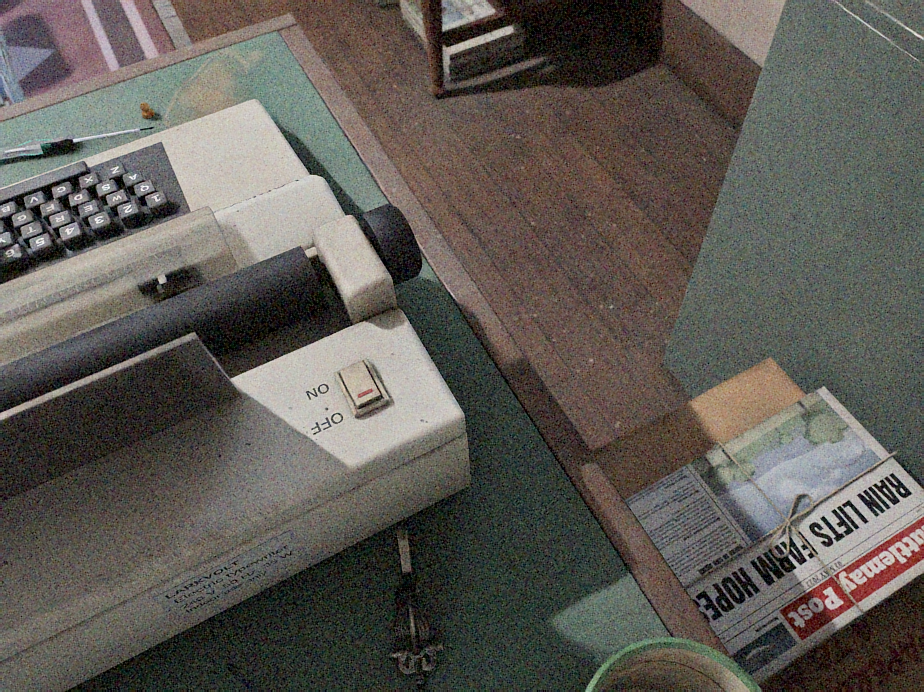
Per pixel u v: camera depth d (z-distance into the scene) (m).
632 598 0.407
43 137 0.635
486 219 1.503
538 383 0.484
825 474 0.745
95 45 1.870
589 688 0.299
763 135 0.847
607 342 1.331
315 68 0.672
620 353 1.317
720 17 1.540
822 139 0.772
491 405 0.476
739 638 0.664
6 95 1.514
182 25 1.910
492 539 0.429
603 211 1.502
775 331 0.977
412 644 0.386
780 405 0.914
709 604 0.681
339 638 0.402
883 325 0.802
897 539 0.706
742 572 0.695
